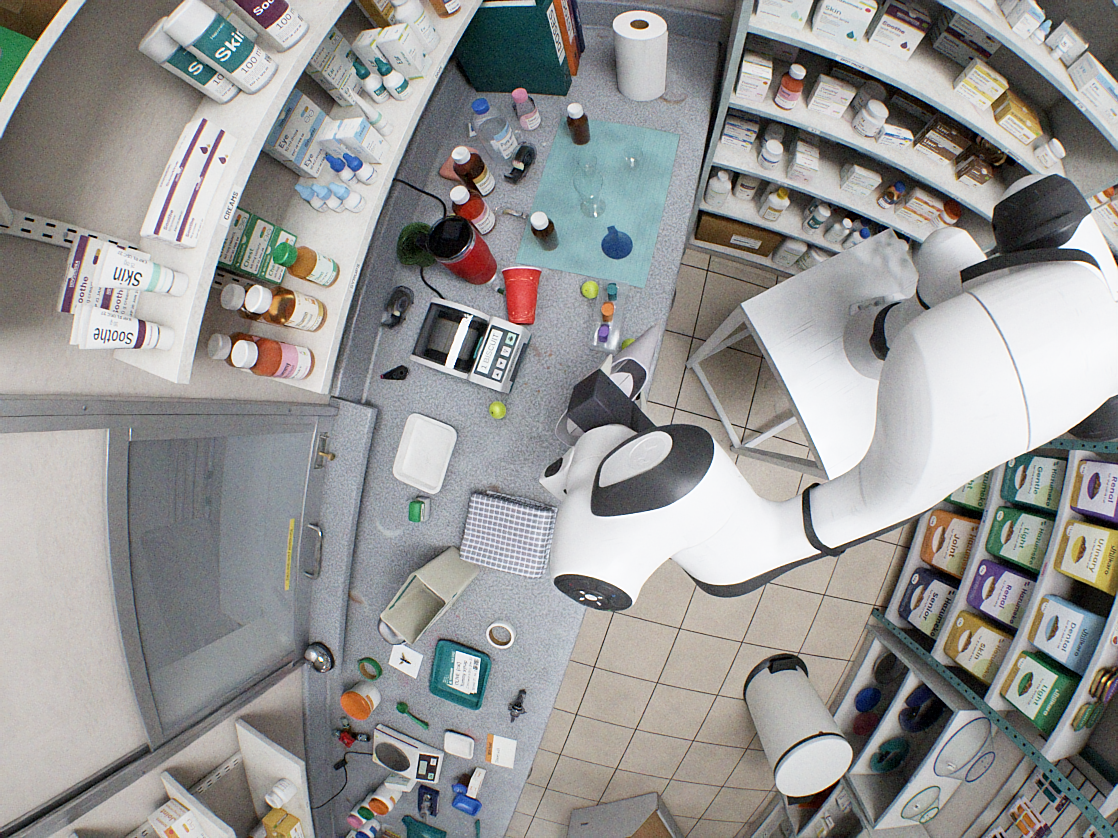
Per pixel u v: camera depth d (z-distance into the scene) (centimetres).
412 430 91.4
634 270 82.9
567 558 34.2
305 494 80.8
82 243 22.6
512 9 55.2
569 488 42.1
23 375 22.0
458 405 90.4
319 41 29.1
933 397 18.1
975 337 15.9
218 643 75.4
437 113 80.7
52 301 23.8
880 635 145.7
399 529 94.3
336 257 53.8
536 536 82.1
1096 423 14.7
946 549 124.3
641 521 31.9
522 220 86.3
